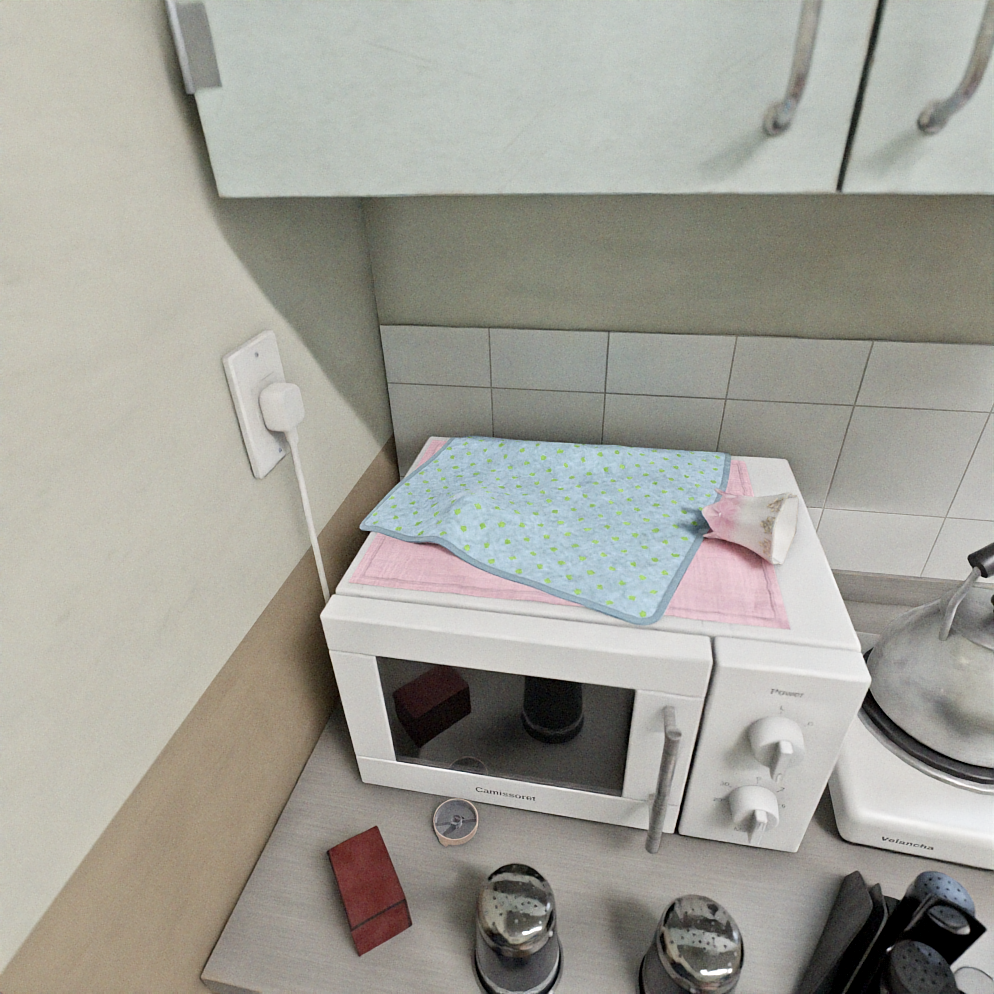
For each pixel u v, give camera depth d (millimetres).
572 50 363
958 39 328
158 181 420
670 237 698
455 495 647
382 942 545
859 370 729
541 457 722
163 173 423
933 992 425
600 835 623
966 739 576
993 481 769
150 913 467
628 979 519
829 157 367
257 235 537
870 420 758
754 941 539
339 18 376
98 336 382
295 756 682
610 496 663
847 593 888
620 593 536
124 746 429
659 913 561
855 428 766
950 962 456
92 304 375
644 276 726
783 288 704
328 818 646
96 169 370
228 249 500
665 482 683
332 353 695
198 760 512
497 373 818
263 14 382
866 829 573
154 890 470
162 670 462
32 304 337
